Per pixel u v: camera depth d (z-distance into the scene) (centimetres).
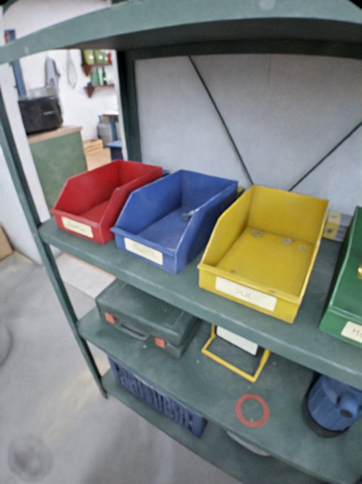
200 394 63.0
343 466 46.6
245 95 56.7
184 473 85.2
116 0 57.4
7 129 48.4
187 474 84.9
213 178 57.0
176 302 42.2
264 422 56.5
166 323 67.9
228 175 69.3
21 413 101.9
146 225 57.0
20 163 53.1
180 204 65.6
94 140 459.8
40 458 87.6
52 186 183.3
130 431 97.8
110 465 87.3
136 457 89.8
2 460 84.6
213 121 64.0
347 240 38.6
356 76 43.2
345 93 45.9
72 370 120.0
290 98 52.0
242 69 54.0
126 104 73.0
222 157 67.7
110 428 98.7
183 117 67.8
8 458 85.8
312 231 50.2
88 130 456.4
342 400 41.5
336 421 47.2
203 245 50.0
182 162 75.2
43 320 145.4
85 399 108.5
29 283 171.8
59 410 104.0
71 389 112.2
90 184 63.7
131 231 53.5
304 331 34.5
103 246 52.6
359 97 44.8
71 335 137.0
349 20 14.3
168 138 73.6
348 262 46.0
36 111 160.7
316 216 48.3
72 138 184.6
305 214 49.3
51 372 118.9
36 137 161.5
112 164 68.1
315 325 35.2
